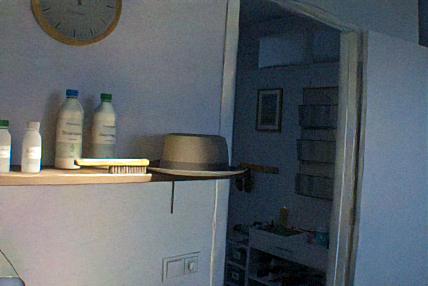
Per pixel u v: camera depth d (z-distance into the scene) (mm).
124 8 1134
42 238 973
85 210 1058
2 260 899
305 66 3299
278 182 3436
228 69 1405
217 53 1384
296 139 3206
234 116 3909
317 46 4573
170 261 1246
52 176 802
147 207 1196
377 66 2019
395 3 2407
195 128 1321
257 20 3680
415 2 2651
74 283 1030
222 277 1405
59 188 1008
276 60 5623
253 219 3625
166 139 1051
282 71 3495
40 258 967
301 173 3244
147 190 1196
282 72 3494
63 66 1014
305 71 3304
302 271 3031
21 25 933
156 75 1215
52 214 993
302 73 3326
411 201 2152
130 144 1156
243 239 3313
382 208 2033
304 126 3257
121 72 1133
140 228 1178
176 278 1257
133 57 1159
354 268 1948
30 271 947
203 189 1347
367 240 1981
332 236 2068
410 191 2147
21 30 934
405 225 2129
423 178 2205
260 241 3044
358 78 2051
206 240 1357
